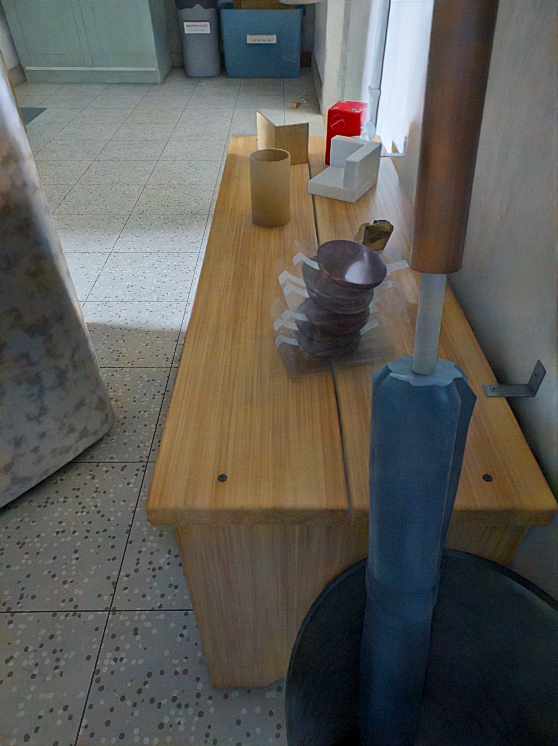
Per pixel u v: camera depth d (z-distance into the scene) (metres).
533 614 0.363
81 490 0.997
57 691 0.738
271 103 3.171
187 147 2.551
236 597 0.556
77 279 1.597
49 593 0.844
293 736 0.300
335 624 0.400
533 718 0.406
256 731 0.699
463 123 0.205
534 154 0.515
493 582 0.374
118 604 0.829
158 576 0.863
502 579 0.369
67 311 0.860
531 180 0.520
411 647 0.340
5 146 0.681
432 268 0.233
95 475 1.024
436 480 0.277
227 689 0.736
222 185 0.939
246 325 0.607
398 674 0.351
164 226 1.879
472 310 0.677
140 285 1.569
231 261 0.725
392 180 0.952
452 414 0.252
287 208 0.802
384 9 1.187
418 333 0.257
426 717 0.566
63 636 0.793
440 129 0.208
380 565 0.317
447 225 0.224
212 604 0.567
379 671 0.357
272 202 0.780
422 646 0.346
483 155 0.642
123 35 3.385
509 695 0.428
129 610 0.821
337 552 0.495
